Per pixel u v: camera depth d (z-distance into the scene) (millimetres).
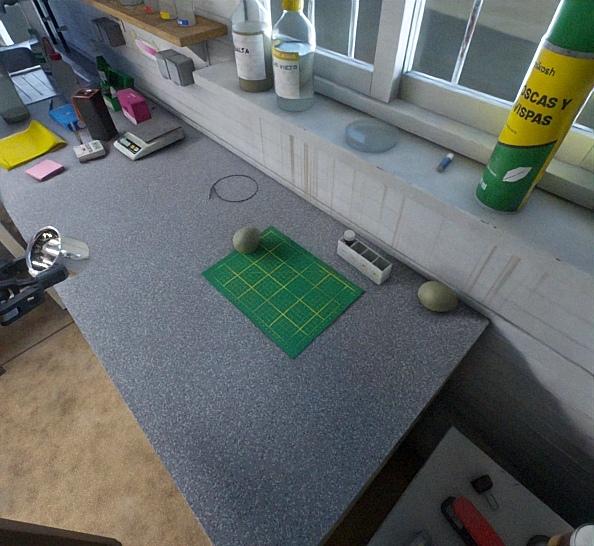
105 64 1394
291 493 519
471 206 481
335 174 823
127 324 712
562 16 326
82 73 1560
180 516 1243
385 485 1298
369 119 645
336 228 891
